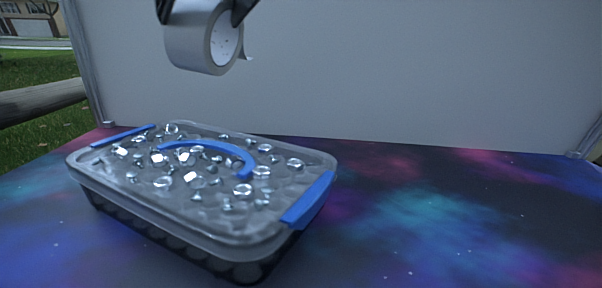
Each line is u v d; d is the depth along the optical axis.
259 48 0.490
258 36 0.478
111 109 0.573
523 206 0.374
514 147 0.570
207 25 0.224
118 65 0.517
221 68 0.284
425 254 0.285
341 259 0.277
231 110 0.562
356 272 0.261
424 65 0.488
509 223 0.336
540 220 0.343
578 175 0.479
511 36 0.445
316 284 0.246
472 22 0.439
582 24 0.425
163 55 0.503
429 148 0.565
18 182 0.362
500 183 0.438
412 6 0.433
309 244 0.296
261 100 0.547
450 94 0.515
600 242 0.304
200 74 0.522
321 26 0.463
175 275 0.244
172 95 0.549
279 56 0.497
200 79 0.528
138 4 0.451
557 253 0.285
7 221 0.287
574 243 0.301
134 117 0.582
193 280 0.240
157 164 0.296
